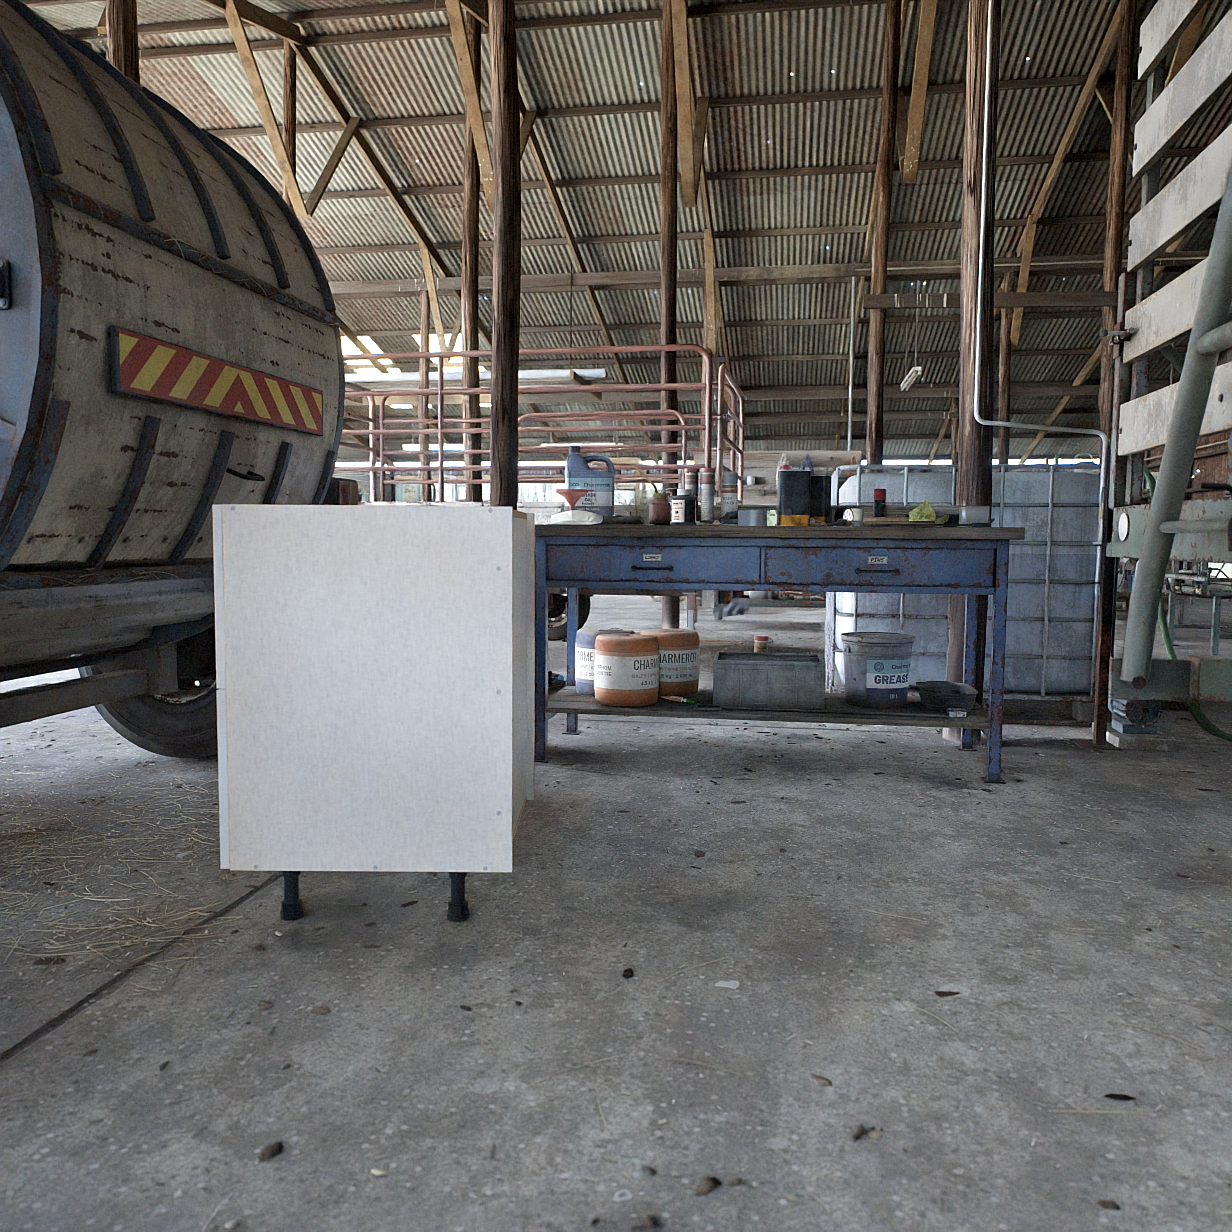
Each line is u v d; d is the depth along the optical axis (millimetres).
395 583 2101
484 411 19044
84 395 2010
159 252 2223
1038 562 4522
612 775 3527
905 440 19437
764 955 2016
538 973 1924
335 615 2106
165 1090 1509
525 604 2659
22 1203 1253
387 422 8100
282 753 2128
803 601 9229
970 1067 1594
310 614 2105
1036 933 2140
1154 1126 1438
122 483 2214
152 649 3409
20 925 2138
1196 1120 1454
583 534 3605
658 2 8956
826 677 5564
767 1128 1425
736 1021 1739
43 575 2145
